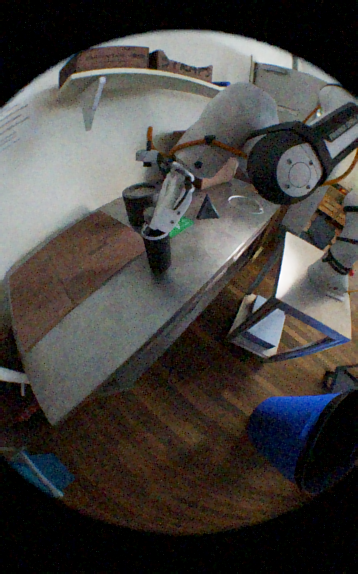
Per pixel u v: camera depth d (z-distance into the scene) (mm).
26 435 409
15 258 471
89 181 578
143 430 742
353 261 345
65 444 565
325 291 472
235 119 133
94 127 408
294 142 98
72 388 259
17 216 394
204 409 842
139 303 391
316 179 119
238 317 1085
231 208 679
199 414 822
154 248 361
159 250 369
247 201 739
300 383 896
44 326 327
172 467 589
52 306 362
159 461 613
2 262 417
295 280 508
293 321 1203
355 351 970
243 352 1067
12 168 261
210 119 144
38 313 346
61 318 350
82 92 191
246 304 1134
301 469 182
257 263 1576
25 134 210
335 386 704
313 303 453
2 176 243
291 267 544
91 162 521
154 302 395
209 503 365
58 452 497
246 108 118
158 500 384
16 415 286
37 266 445
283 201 159
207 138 154
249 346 954
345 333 381
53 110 222
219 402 868
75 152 433
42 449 454
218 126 148
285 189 138
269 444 450
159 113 546
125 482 468
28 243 499
